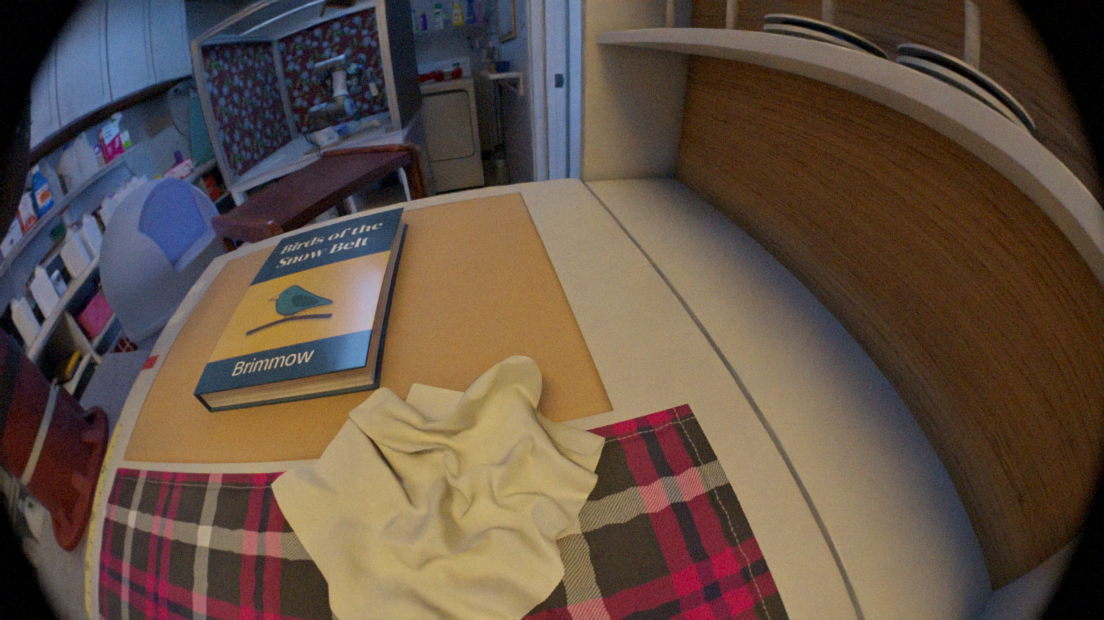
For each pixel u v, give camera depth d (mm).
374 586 109
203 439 153
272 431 164
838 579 97
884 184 153
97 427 143
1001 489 62
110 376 209
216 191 1368
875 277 180
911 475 123
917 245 138
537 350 211
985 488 77
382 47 1040
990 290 85
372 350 200
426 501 135
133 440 136
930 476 118
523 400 167
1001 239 70
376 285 228
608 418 176
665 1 264
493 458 158
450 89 2106
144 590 60
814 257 239
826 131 188
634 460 157
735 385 187
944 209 109
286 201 504
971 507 84
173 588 74
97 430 137
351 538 120
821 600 92
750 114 263
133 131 779
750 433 163
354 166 604
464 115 2269
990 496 70
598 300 244
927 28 59
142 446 135
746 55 158
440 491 135
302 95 1683
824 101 177
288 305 217
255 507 128
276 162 1313
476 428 172
